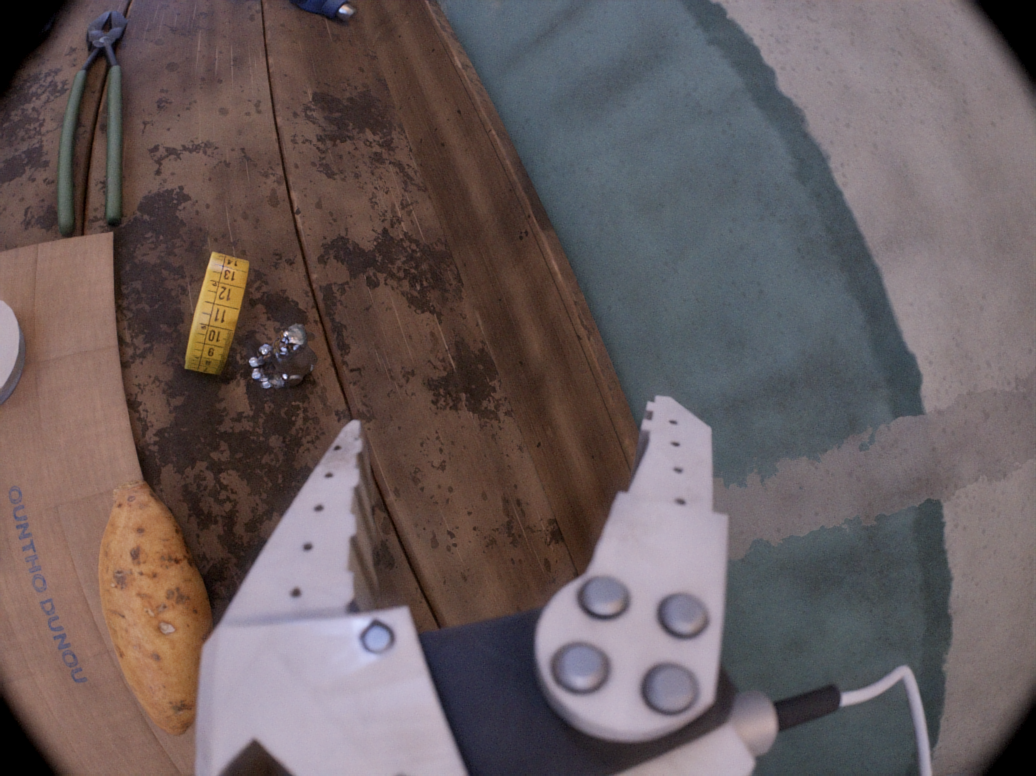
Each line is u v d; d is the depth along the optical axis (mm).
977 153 134
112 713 107
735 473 286
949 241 165
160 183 203
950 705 174
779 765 283
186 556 144
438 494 292
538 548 338
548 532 350
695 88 240
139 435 171
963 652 173
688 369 295
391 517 267
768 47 200
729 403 280
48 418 132
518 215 320
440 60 332
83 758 80
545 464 354
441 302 348
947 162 151
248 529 200
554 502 356
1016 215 127
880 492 220
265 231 255
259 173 260
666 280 291
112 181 168
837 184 203
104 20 150
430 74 343
